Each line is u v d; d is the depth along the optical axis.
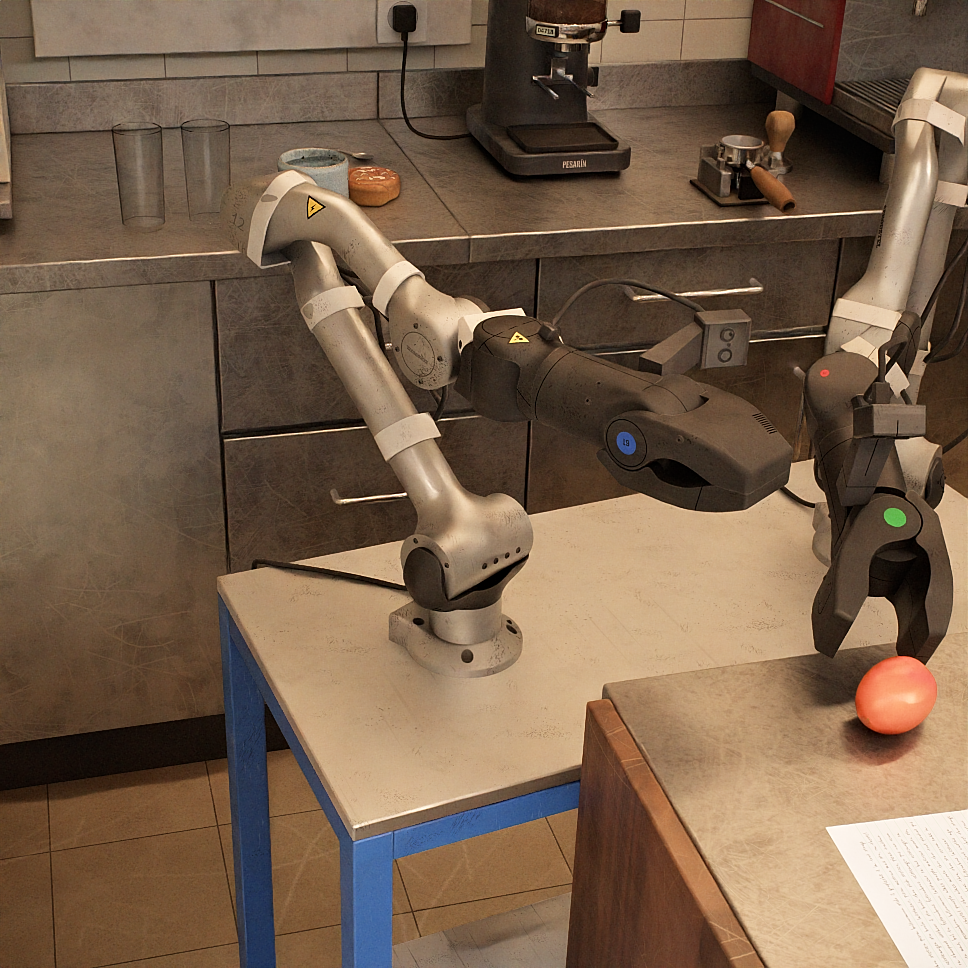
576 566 1.532
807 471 1.728
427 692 1.339
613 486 2.403
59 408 2.092
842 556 1.180
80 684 2.308
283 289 2.099
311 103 2.563
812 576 1.530
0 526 2.151
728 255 2.263
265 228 1.331
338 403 2.204
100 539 2.203
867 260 2.333
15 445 2.100
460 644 1.367
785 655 1.407
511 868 2.304
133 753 2.455
